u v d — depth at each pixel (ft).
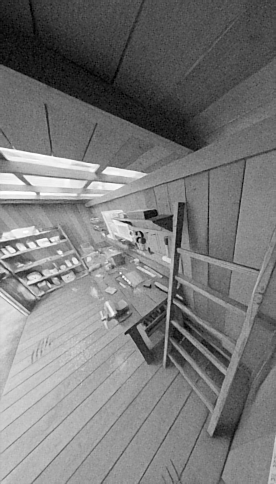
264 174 1.198
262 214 1.352
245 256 1.708
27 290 6.757
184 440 2.295
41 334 4.860
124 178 2.852
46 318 5.594
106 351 3.923
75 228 8.054
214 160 1.308
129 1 0.482
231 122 1.214
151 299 3.093
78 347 4.173
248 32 0.587
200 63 0.703
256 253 1.581
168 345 3.026
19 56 0.556
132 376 3.258
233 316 2.437
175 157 1.965
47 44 0.591
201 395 2.393
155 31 0.567
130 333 2.596
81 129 1.196
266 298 1.753
